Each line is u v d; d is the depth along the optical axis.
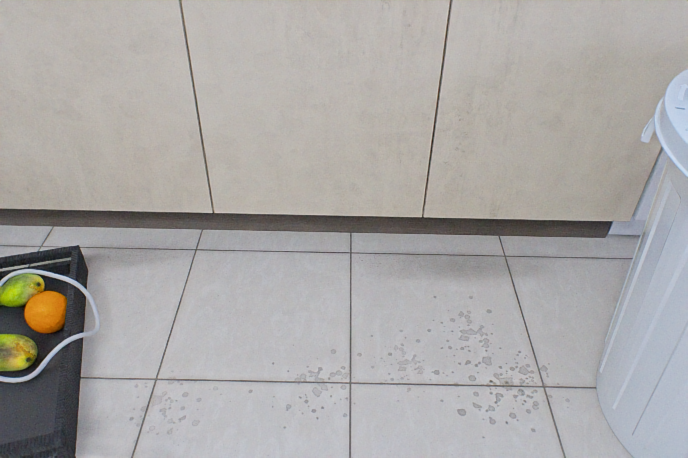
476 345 1.127
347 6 0.974
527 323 1.172
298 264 1.292
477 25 0.993
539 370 1.084
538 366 1.091
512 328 1.161
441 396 1.037
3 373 1.040
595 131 1.121
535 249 1.346
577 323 1.175
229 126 1.122
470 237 1.374
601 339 1.144
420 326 1.161
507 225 1.359
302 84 1.065
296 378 1.060
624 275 1.285
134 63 1.042
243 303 1.199
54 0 0.972
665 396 0.828
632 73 1.045
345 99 1.083
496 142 1.139
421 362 1.093
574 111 1.094
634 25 0.990
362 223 1.360
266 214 1.345
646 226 0.844
